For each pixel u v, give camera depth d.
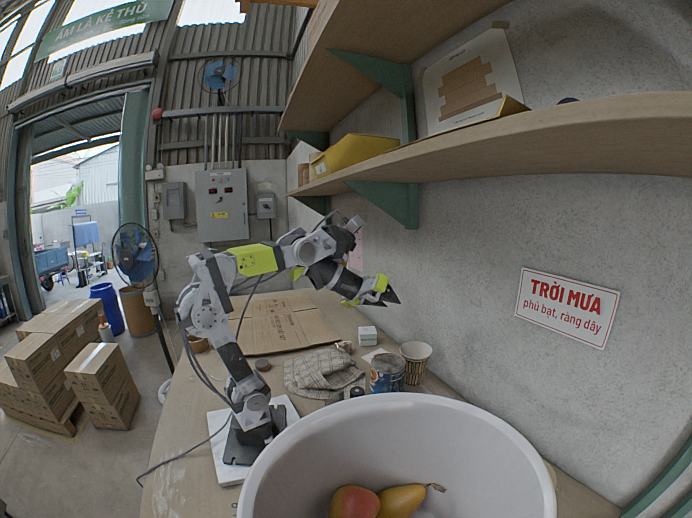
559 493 0.176
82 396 0.771
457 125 0.508
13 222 1.413
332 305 1.221
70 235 4.695
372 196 0.642
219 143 2.544
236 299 1.287
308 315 1.067
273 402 0.532
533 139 0.162
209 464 0.327
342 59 0.557
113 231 5.393
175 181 2.483
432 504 0.238
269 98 2.845
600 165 0.189
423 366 0.594
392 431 0.262
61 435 0.551
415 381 0.603
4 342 0.880
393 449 0.266
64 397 0.728
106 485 0.454
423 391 0.582
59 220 4.427
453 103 0.504
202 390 0.558
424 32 0.442
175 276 2.630
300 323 0.988
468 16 0.349
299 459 0.207
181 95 2.377
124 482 0.543
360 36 0.479
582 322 0.272
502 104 0.161
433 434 0.246
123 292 2.172
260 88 2.775
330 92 0.827
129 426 0.950
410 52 0.542
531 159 0.237
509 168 0.320
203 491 0.258
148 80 2.056
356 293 0.490
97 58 1.657
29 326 0.772
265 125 2.870
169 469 0.281
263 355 0.773
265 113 2.714
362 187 0.628
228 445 0.369
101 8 1.331
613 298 0.222
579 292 0.282
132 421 1.009
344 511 0.200
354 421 0.253
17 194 1.483
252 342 0.823
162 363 1.758
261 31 2.565
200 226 2.492
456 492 0.209
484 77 0.402
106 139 3.981
